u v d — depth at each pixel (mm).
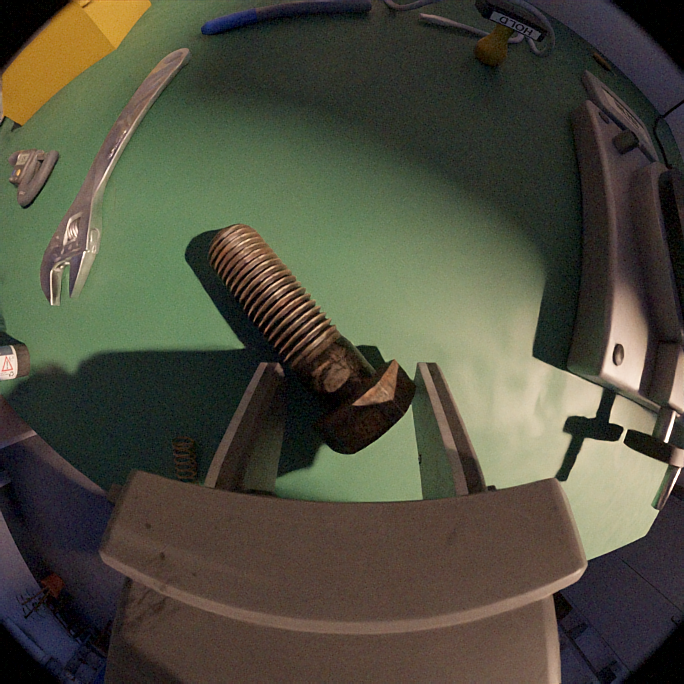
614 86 107
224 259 94
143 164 111
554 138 115
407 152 115
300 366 96
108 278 115
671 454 67
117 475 122
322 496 125
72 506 947
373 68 110
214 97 109
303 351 93
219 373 120
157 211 114
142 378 119
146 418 120
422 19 101
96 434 120
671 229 63
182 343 119
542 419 125
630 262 91
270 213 116
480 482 55
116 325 117
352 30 106
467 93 112
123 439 121
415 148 115
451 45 108
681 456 61
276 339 97
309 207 116
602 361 95
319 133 114
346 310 120
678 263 64
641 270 92
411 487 126
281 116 112
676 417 102
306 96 111
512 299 121
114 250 114
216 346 119
